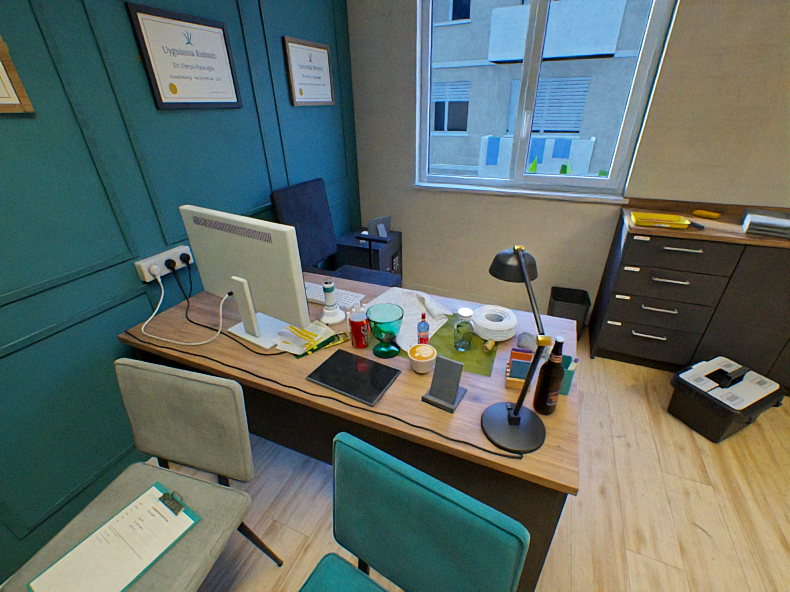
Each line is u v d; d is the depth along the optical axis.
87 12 1.151
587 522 1.445
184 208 1.236
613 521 1.447
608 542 1.379
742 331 1.923
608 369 2.259
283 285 1.112
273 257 1.079
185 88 1.477
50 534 1.320
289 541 1.400
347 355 1.209
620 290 2.073
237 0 1.632
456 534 0.694
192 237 1.288
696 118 1.956
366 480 0.781
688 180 2.089
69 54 1.132
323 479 1.629
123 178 1.335
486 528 0.656
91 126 1.218
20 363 1.155
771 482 1.582
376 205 2.961
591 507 1.498
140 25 1.282
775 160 1.908
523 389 0.831
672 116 1.991
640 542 1.377
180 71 1.446
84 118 1.191
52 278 1.188
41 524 1.288
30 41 1.048
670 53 1.882
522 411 0.969
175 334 1.355
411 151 2.647
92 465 1.413
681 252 1.870
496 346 1.256
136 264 1.420
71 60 1.139
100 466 1.441
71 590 0.865
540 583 1.265
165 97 1.410
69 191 1.193
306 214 2.142
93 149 1.228
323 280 1.748
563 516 1.467
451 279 2.997
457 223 2.757
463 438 0.916
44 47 1.077
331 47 2.310
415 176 2.721
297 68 2.046
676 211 2.154
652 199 2.182
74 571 0.900
